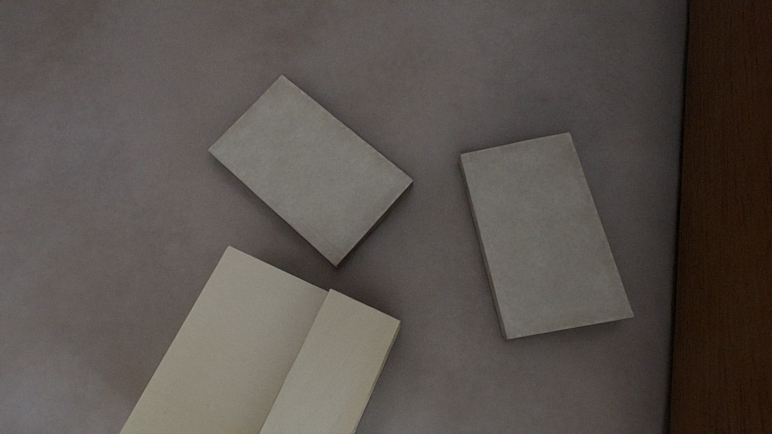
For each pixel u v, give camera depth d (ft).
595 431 1.057
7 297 1.191
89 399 1.106
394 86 1.368
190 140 1.326
